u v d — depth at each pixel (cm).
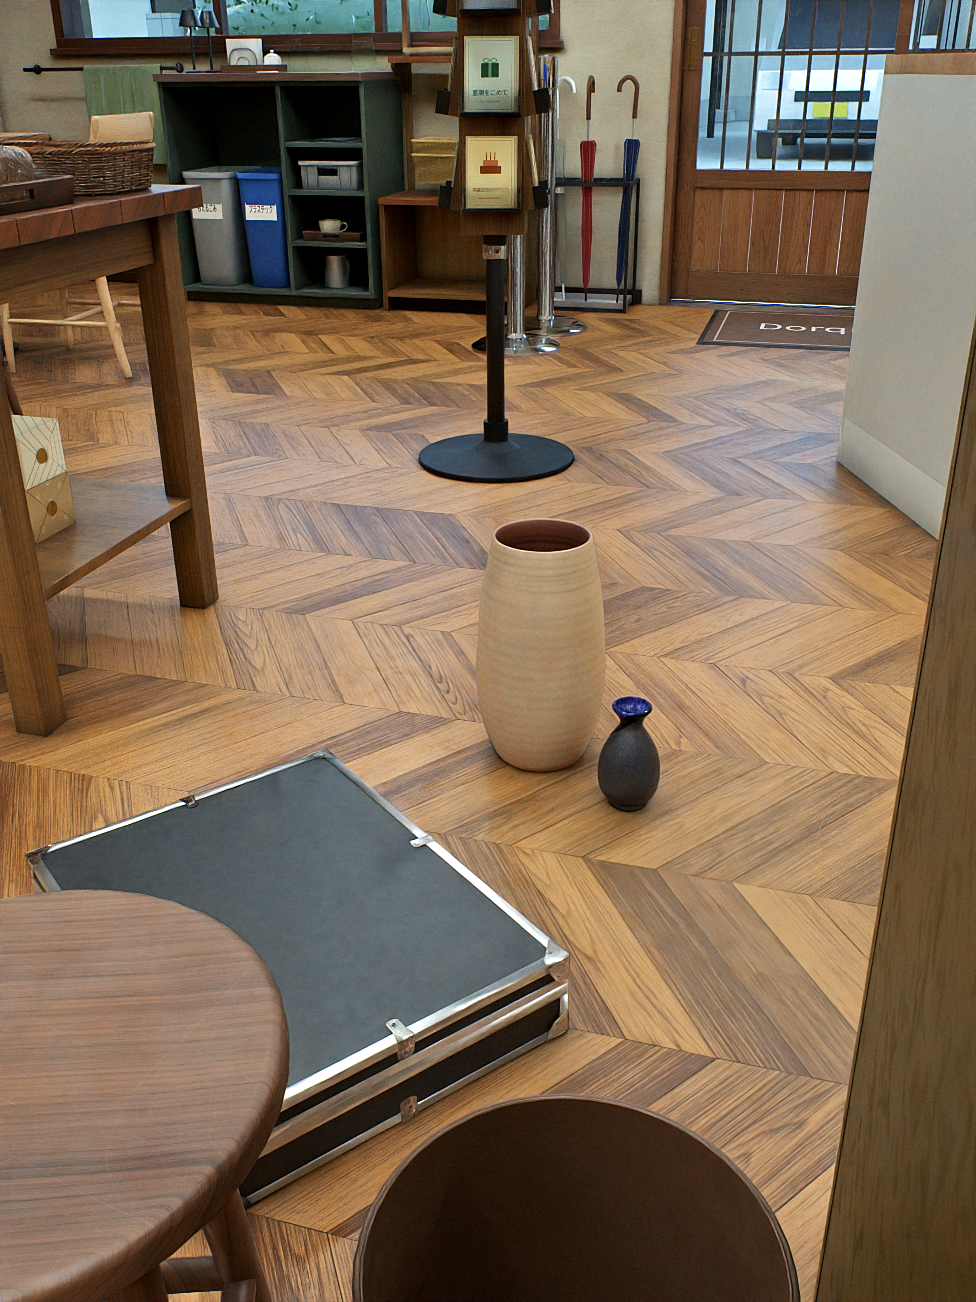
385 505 277.4
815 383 379.4
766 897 145.6
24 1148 57.2
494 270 286.8
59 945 70.5
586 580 160.1
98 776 172.0
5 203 160.7
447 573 239.8
